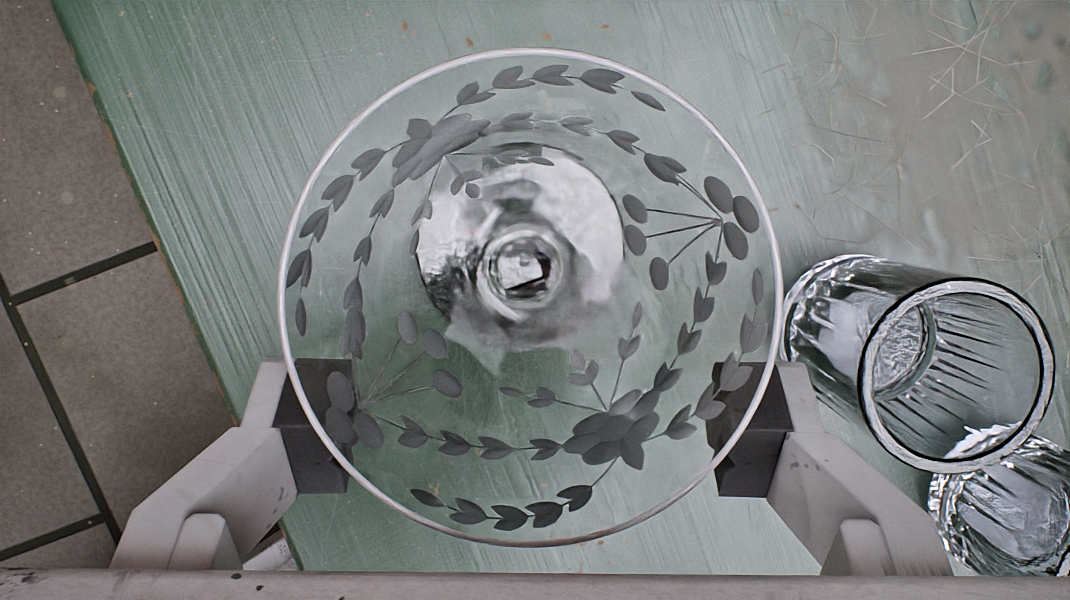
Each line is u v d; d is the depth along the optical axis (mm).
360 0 249
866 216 261
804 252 262
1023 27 255
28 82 809
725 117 256
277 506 147
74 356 845
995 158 260
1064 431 272
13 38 804
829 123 257
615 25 252
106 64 249
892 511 127
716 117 256
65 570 112
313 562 271
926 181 260
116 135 252
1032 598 109
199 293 259
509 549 272
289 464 146
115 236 831
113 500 865
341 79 252
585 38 252
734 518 273
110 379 849
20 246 829
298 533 269
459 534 138
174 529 124
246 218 256
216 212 256
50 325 840
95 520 867
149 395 852
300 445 143
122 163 254
